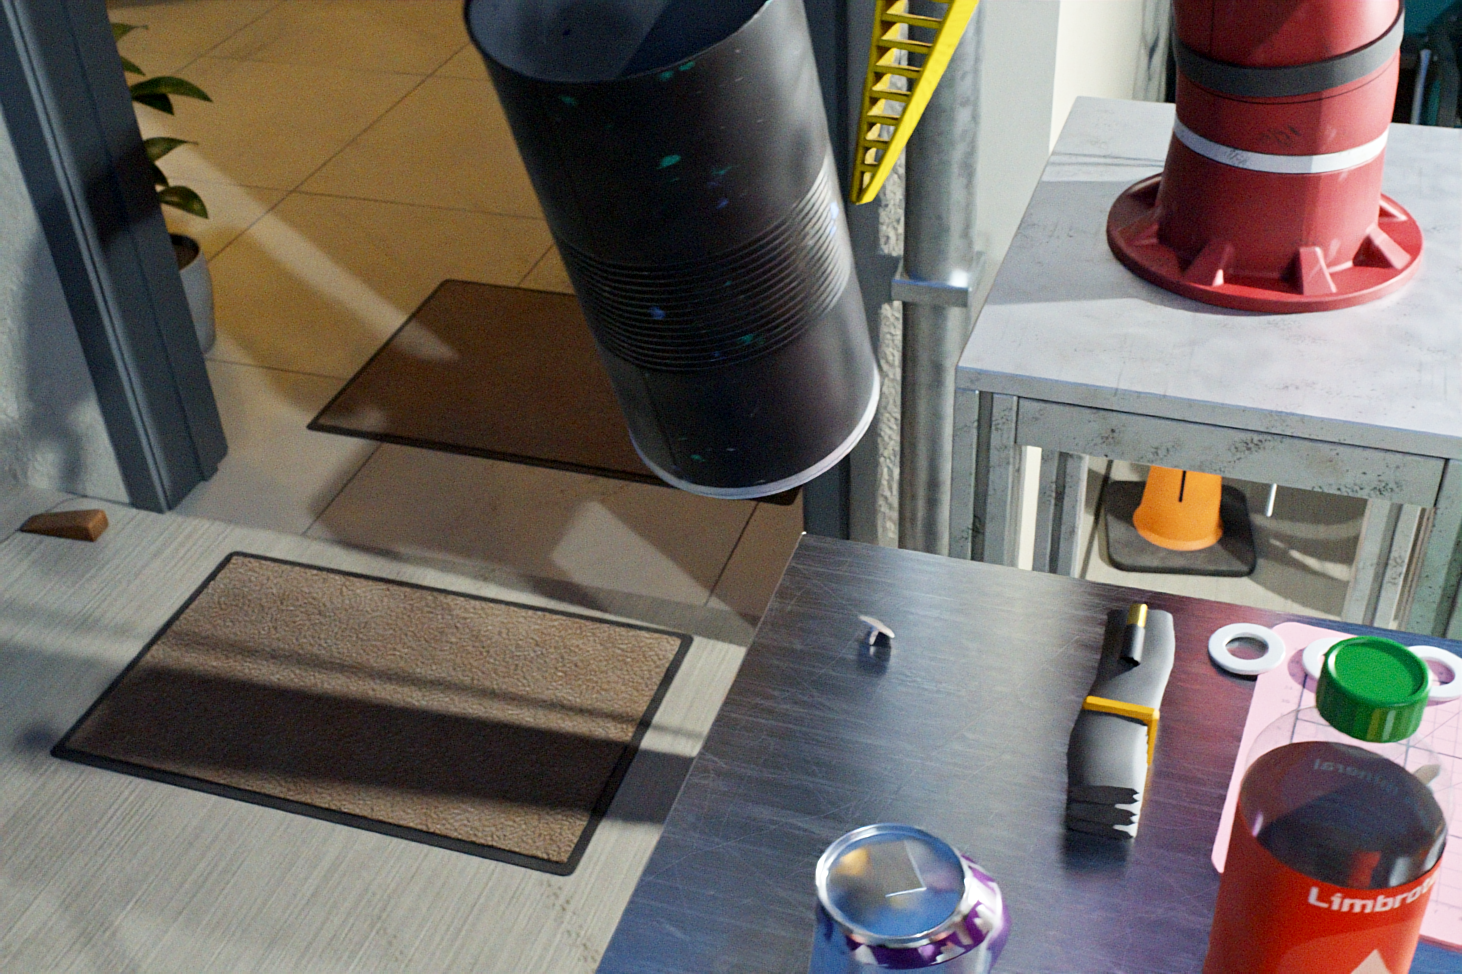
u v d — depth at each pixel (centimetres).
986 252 173.3
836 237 55.2
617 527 231.6
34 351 229.6
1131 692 75.3
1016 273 110.9
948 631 84.1
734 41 46.1
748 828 73.9
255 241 309.5
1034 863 71.5
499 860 182.5
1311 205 104.3
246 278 297.6
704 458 59.7
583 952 172.0
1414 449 94.4
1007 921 60.0
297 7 414.6
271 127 353.2
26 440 241.4
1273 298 104.7
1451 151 122.9
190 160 341.2
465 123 349.9
